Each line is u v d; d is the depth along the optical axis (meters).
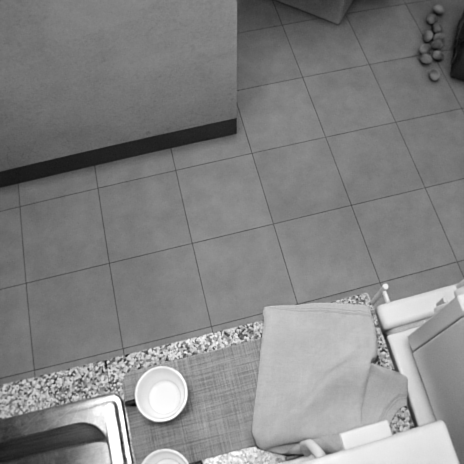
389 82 2.337
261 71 2.357
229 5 1.591
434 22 2.468
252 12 2.510
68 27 1.503
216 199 2.090
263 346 0.937
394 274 1.963
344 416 0.881
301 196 2.097
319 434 0.858
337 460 0.569
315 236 2.026
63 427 0.891
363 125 2.239
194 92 1.914
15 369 1.812
